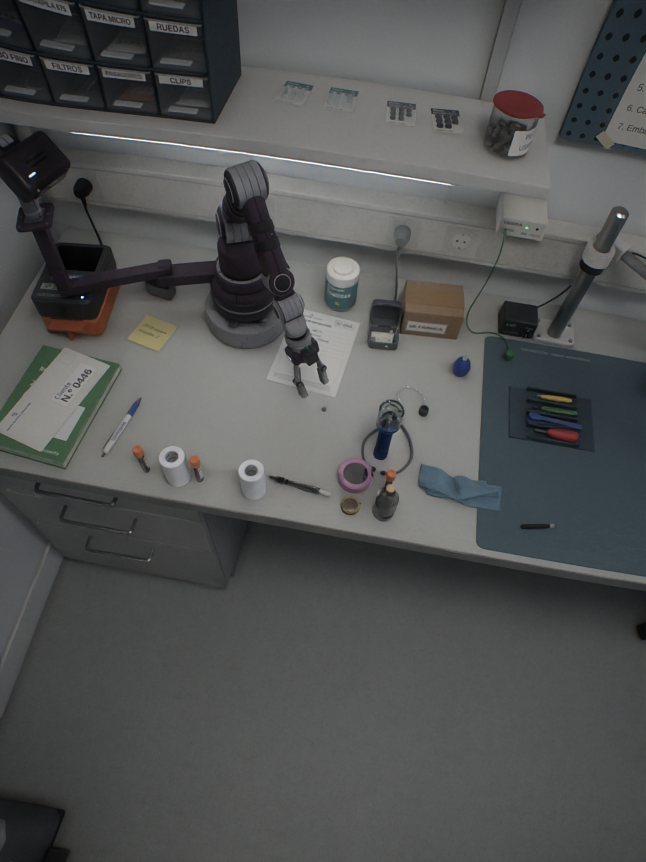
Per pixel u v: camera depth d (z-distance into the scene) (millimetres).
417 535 1028
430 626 1698
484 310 1318
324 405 1161
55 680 1562
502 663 1655
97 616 1659
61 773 1445
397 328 1219
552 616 1732
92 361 1161
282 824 1419
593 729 1570
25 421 1082
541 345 1270
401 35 914
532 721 1577
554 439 1142
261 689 1585
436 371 1221
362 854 1394
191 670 1600
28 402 1104
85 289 1111
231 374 1187
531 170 871
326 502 1051
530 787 1489
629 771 1518
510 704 1598
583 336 1294
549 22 863
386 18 896
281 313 929
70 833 1382
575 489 1091
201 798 1439
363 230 1197
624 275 1177
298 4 899
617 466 1122
